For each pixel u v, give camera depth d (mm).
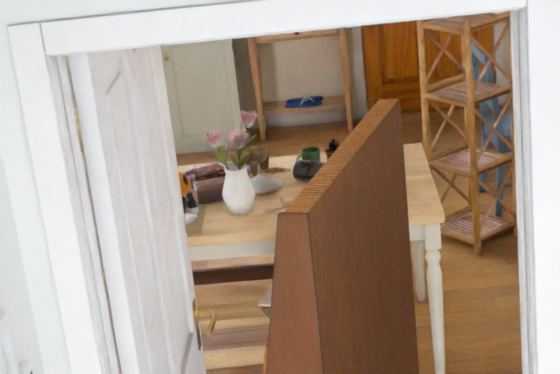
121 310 2540
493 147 7524
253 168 5212
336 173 3439
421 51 5942
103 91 2458
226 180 4799
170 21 2176
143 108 2926
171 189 3247
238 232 4660
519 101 2285
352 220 3567
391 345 4041
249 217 4794
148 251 2840
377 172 3812
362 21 2172
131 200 2687
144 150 2865
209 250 4729
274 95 8307
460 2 2158
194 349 3382
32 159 2274
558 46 2185
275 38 7884
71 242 2334
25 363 2248
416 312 5535
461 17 5928
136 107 2807
